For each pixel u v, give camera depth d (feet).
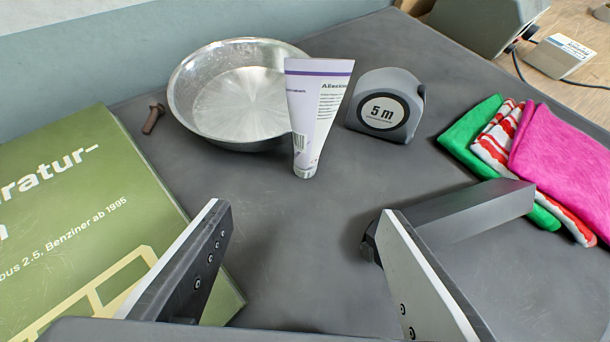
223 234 0.297
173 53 0.850
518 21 1.081
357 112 0.673
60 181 0.539
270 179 0.649
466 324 0.164
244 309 0.484
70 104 0.775
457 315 0.170
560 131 0.706
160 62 0.847
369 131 0.726
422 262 0.223
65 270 0.443
